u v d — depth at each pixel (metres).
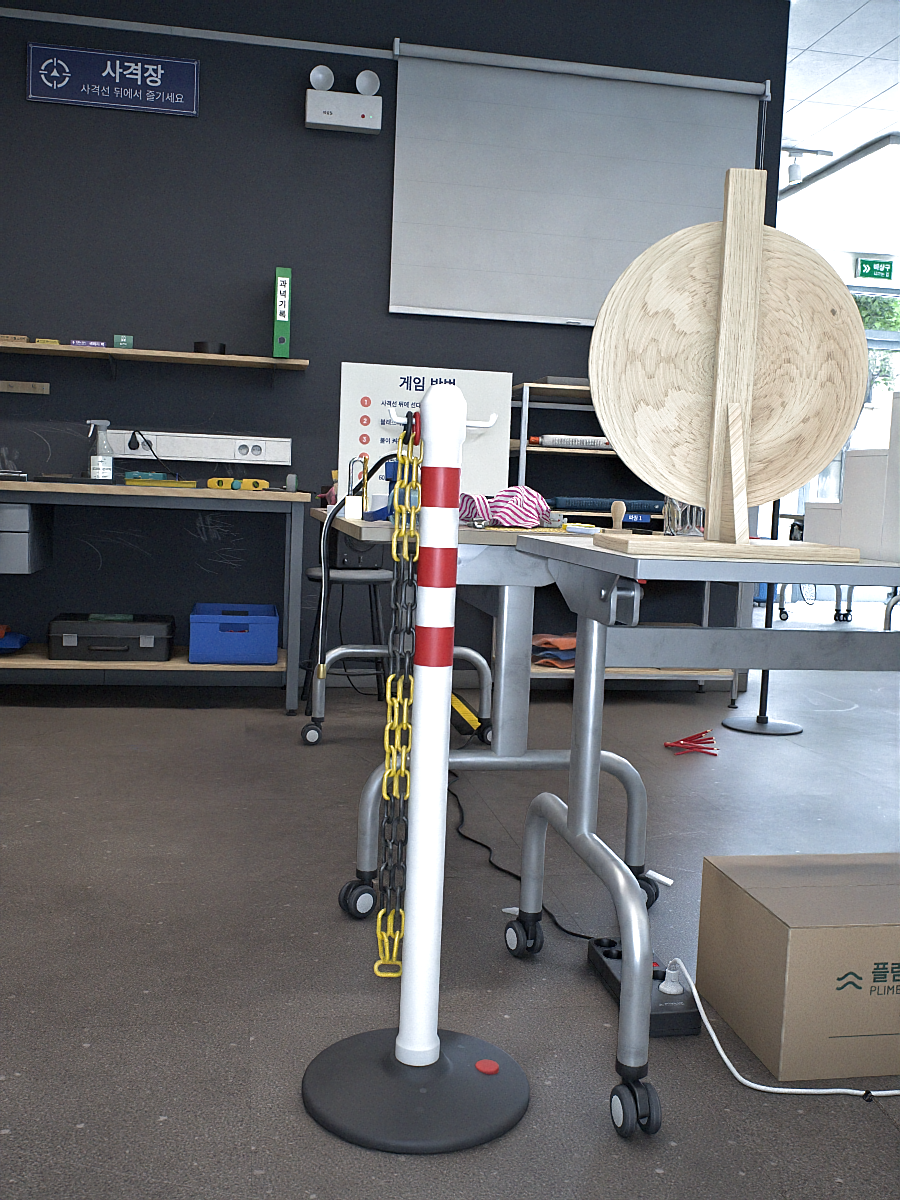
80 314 4.225
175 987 1.792
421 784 1.457
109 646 3.928
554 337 4.549
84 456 4.272
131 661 3.941
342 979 1.846
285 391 4.382
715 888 1.801
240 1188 1.289
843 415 1.549
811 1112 1.501
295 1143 1.382
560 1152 1.386
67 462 4.263
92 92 4.148
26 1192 1.266
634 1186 1.324
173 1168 1.321
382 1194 1.289
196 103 4.215
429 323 4.456
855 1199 1.317
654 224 4.562
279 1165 1.336
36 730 3.541
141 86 4.176
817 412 1.546
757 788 3.195
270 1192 1.284
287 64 4.275
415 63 4.345
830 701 4.669
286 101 4.286
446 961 1.934
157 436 4.261
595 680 1.631
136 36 4.173
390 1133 1.380
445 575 1.436
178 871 2.322
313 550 4.455
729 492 1.487
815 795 3.145
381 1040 1.596
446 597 1.440
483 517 2.278
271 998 1.768
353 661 4.523
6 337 4.047
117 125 4.188
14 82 4.114
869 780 3.344
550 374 4.560
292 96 4.289
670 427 1.532
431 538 1.431
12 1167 1.311
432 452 1.423
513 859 2.487
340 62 4.308
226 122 4.255
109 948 1.930
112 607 4.340
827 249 9.022
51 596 4.297
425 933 1.473
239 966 1.880
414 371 2.774
